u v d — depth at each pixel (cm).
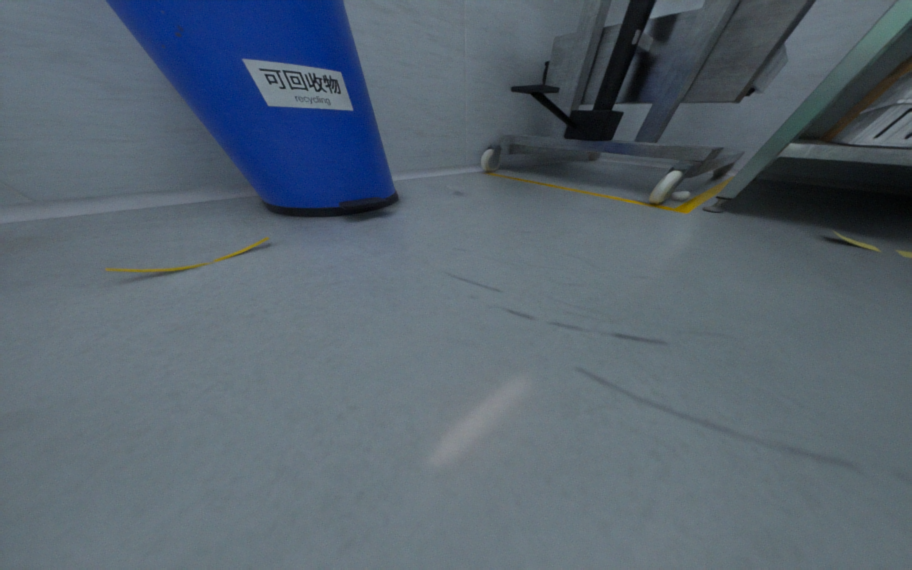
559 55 82.6
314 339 23.2
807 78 93.3
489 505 13.5
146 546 11.9
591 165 135.5
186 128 51.3
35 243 37.7
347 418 17.2
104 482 13.8
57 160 44.5
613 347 23.6
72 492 13.4
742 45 57.4
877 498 14.3
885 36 37.7
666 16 62.5
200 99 35.5
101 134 45.6
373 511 13.2
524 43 85.7
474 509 13.4
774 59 66.8
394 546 12.1
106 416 16.8
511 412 17.9
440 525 12.8
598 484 14.5
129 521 12.6
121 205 51.8
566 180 95.6
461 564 11.7
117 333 23.1
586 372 21.1
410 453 15.5
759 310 29.2
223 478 14.2
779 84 98.2
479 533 12.6
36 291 27.9
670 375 21.1
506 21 77.3
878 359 23.4
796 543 12.7
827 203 76.9
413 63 69.0
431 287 31.1
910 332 26.8
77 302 26.6
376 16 58.3
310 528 12.6
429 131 84.5
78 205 48.8
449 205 61.9
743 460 15.8
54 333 22.8
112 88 43.3
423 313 26.9
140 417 16.8
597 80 79.6
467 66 78.6
